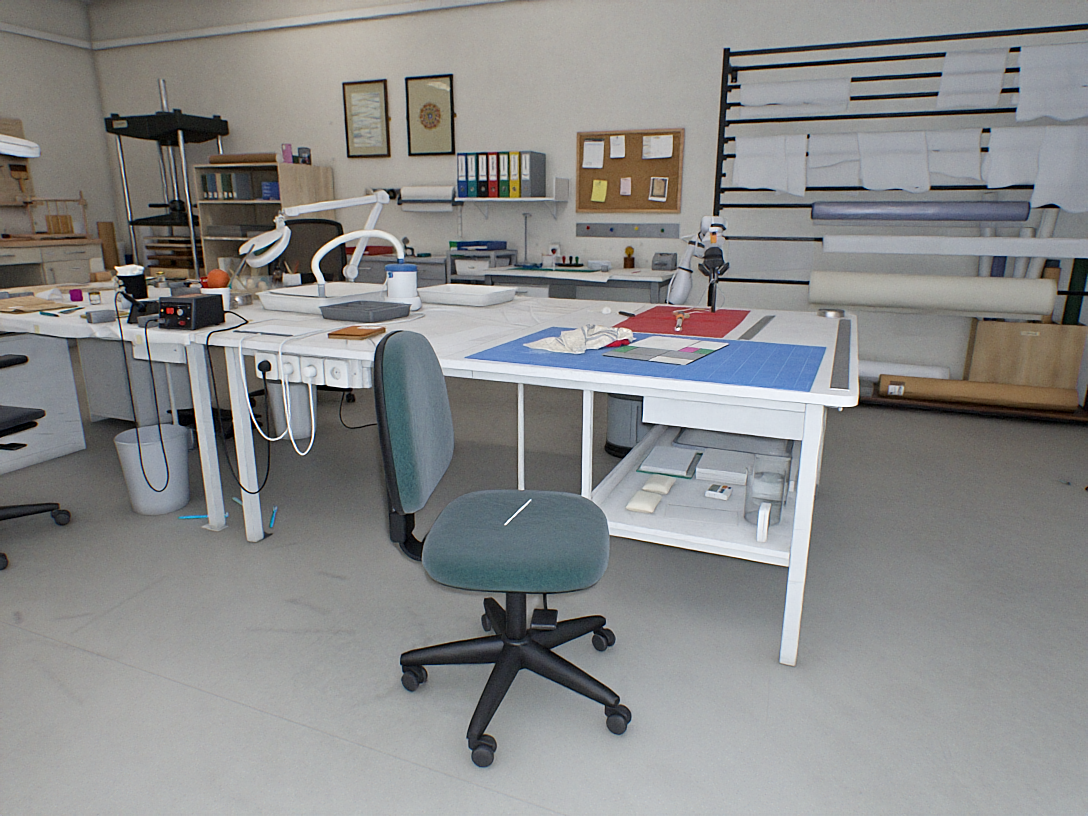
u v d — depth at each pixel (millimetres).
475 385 4818
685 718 1652
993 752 1552
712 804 1412
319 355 2173
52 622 2026
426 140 5581
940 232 4396
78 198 6714
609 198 5131
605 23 4862
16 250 5591
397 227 5884
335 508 2812
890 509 2826
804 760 1527
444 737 1589
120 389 3793
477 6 5177
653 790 1446
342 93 5780
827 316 2754
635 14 4774
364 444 3586
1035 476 3189
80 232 6569
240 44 6046
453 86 5397
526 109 5221
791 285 4806
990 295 3991
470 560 1481
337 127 5875
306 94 5913
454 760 1522
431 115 5513
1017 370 4221
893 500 2915
